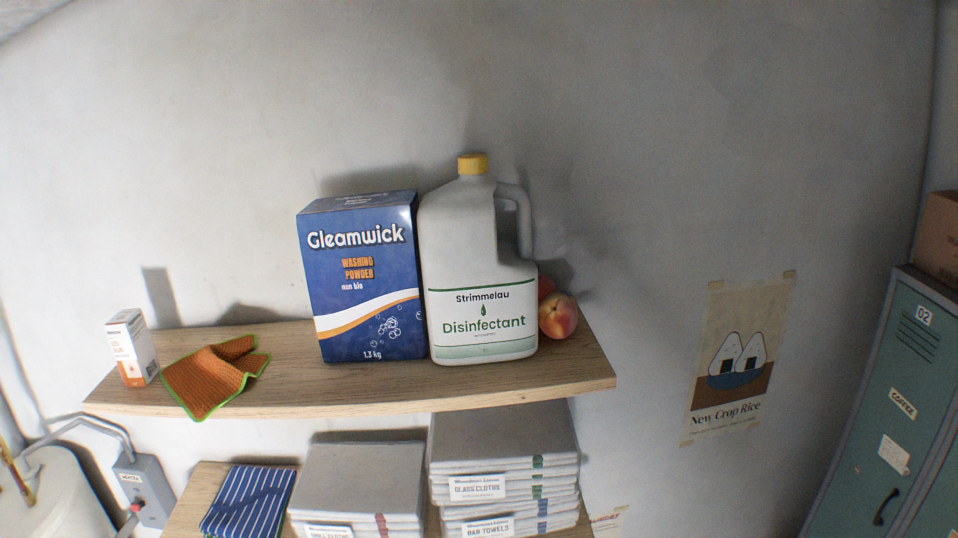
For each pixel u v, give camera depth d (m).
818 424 1.112
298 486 0.802
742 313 0.938
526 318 0.671
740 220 0.860
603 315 0.909
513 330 0.674
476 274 0.639
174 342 0.796
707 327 0.941
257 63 0.698
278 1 0.666
